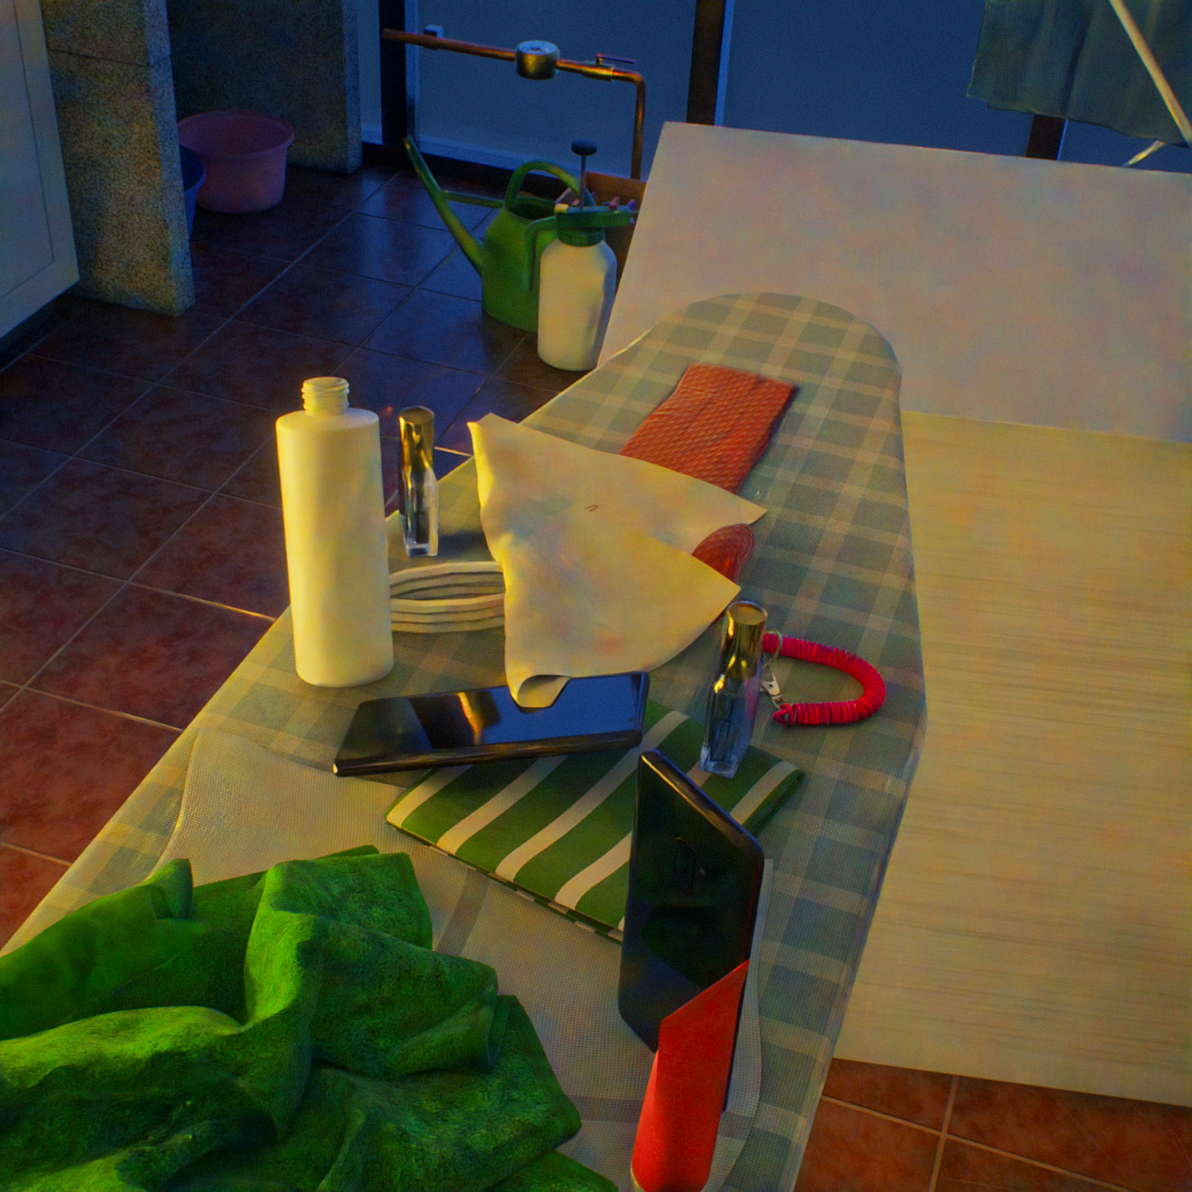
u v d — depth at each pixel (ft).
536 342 10.109
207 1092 2.240
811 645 3.156
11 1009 2.325
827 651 3.172
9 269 9.182
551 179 11.700
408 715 2.899
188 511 8.516
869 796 2.892
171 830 2.739
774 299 4.352
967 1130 5.825
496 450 3.595
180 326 10.026
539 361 9.928
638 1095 2.376
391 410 9.398
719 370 4.003
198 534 8.364
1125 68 8.593
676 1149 2.024
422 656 3.126
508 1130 2.240
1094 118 8.771
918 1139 5.785
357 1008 2.336
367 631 2.945
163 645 7.667
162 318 10.092
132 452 8.918
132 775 6.988
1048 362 4.713
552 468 3.655
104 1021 2.266
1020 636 4.843
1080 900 5.429
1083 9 8.480
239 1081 2.188
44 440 8.962
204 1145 2.139
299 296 10.409
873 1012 5.870
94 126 9.499
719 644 3.203
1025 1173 5.700
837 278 5.060
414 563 3.355
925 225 5.396
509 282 10.077
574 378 9.793
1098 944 5.536
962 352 4.733
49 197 9.371
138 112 9.352
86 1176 2.077
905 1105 5.893
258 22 11.413
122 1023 2.262
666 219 5.326
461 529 3.457
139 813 2.765
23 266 9.295
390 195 11.657
